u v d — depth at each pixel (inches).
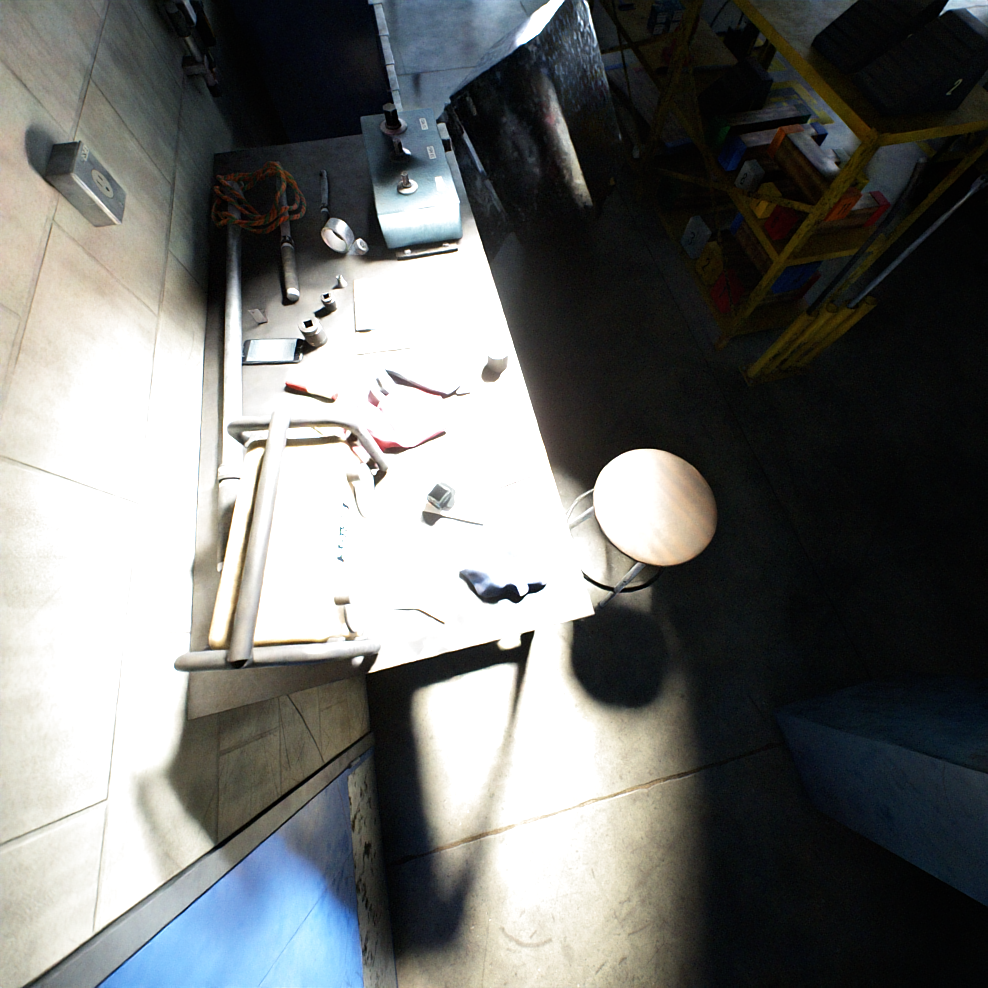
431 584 27.92
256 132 62.26
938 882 49.66
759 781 53.36
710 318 82.90
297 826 33.56
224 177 41.70
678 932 47.72
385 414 32.12
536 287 85.63
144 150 33.66
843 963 46.85
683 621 60.77
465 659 58.53
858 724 45.05
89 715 19.64
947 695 46.53
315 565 21.59
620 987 45.93
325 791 39.17
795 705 55.66
